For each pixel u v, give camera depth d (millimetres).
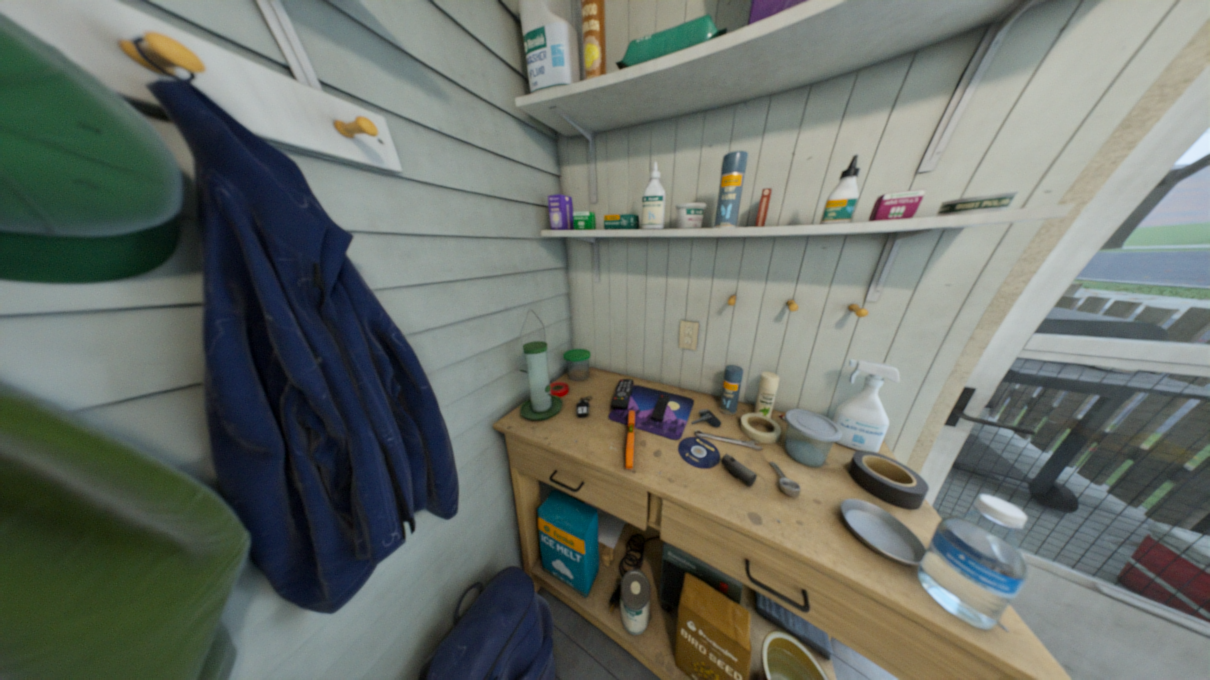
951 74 623
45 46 322
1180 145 652
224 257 420
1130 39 566
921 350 762
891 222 561
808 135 722
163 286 425
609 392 1071
